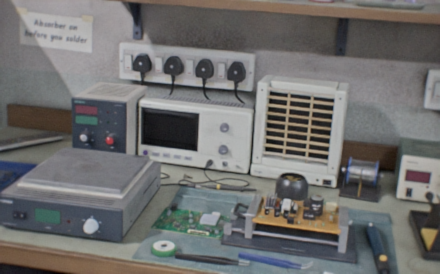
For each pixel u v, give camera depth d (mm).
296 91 1288
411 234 1122
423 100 1407
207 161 1354
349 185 1326
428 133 1426
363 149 1447
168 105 1356
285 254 1019
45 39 1556
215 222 1104
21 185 1075
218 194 1250
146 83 1535
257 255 992
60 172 1113
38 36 1558
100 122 1331
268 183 1329
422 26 1363
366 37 1394
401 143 1334
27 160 1388
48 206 1022
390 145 1439
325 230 1009
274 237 1064
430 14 1132
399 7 1179
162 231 1077
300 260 1002
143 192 1123
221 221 1108
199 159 1374
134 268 969
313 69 1439
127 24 1502
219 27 1457
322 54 1425
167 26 1483
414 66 1390
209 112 1337
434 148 1307
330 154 1304
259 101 1315
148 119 1374
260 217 1043
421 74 1392
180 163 1388
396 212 1214
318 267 983
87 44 1537
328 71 1433
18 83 1608
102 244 1024
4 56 1594
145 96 1457
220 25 1455
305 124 1330
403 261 1021
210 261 973
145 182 1131
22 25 1558
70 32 1537
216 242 1048
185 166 1404
